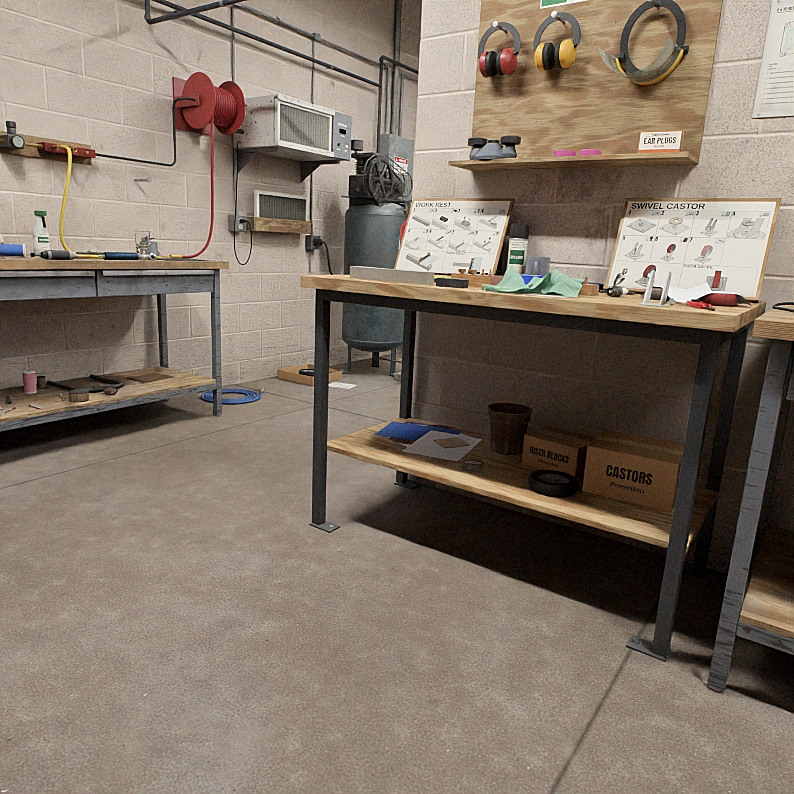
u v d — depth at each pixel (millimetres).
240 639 1632
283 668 1530
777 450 1878
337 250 5093
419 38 5499
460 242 2360
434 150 2464
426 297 1820
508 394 2451
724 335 1494
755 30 1809
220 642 1616
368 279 2042
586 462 1918
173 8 3511
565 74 2119
